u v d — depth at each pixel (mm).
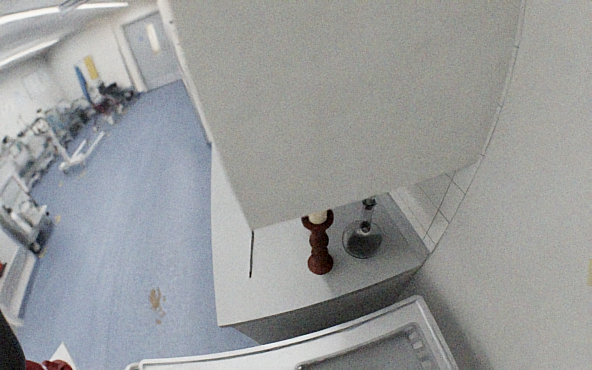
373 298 734
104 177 2882
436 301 579
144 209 2264
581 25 96
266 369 452
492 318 353
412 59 204
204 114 199
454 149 315
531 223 258
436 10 169
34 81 3542
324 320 771
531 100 214
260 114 213
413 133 273
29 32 1777
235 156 237
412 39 189
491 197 342
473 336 414
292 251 717
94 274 1710
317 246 564
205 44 159
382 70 208
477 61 216
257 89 196
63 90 4677
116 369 1105
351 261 665
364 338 478
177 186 2459
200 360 470
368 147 272
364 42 185
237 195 273
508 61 221
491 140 314
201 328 1357
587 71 115
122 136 3820
